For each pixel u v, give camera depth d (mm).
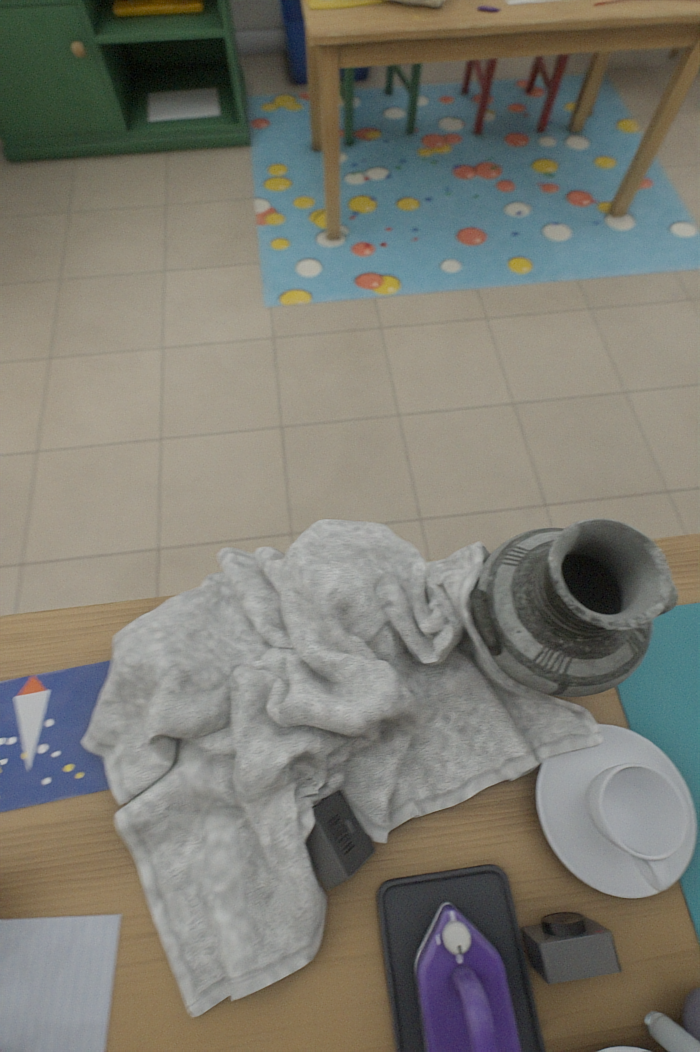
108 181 1897
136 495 1372
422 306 1654
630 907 395
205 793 400
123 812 394
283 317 1632
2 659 468
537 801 408
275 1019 367
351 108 1881
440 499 1373
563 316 1640
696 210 1851
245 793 376
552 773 420
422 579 451
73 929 387
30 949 382
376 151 1977
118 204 1846
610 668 354
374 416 1480
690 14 1307
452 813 420
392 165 1943
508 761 416
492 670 399
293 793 379
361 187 1890
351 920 391
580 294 1680
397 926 386
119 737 432
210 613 465
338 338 1598
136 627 420
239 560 500
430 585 434
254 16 2153
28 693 455
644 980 378
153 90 2017
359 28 1262
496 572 385
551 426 1470
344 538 459
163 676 384
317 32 1254
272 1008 370
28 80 1736
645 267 1730
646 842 381
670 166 1952
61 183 1891
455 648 448
